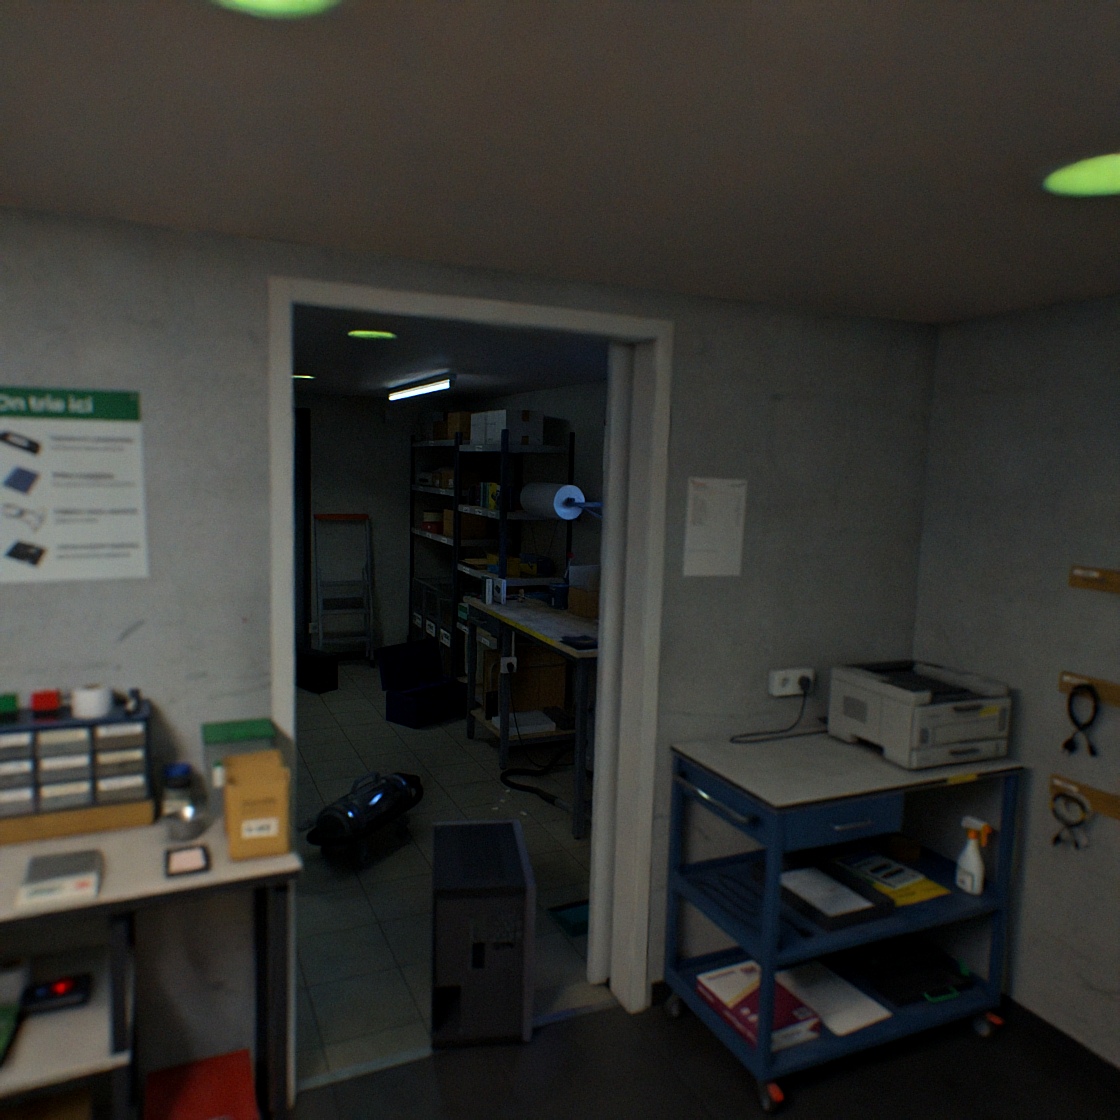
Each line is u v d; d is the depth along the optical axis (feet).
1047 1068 8.316
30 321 6.098
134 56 3.668
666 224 5.909
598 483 17.098
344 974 9.426
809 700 9.448
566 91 3.856
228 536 6.792
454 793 14.576
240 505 6.802
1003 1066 8.317
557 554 18.951
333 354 13.969
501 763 15.712
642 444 8.401
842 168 4.739
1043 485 8.498
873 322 9.204
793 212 5.562
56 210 6.069
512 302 7.529
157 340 6.434
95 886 5.313
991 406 9.005
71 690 6.468
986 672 9.124
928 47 3.388
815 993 8.625
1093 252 6.396
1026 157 4.525
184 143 4.663
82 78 3.905
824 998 8.549
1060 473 8.338
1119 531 7.845
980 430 9.129
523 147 4.549
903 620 9.887
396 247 6.772
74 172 5.224
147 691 6.682
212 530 6.739
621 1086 7.864
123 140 4.655
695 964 9.033
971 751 8.208
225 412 6.680
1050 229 5.824
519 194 5.343
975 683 8.559
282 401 6.807
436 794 14.511
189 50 3.593
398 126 4.319
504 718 15.625
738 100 3.902
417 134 4.415
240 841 5.753
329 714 18.840
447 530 21.420
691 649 8.729
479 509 18.770
